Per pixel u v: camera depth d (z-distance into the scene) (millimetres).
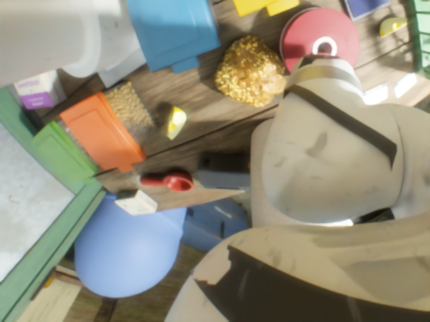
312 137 78
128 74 181
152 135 218
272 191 64
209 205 945
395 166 70
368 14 300
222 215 997
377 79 360
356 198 61
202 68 233
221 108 260
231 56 221
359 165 67
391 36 344
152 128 202
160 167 234
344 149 72
